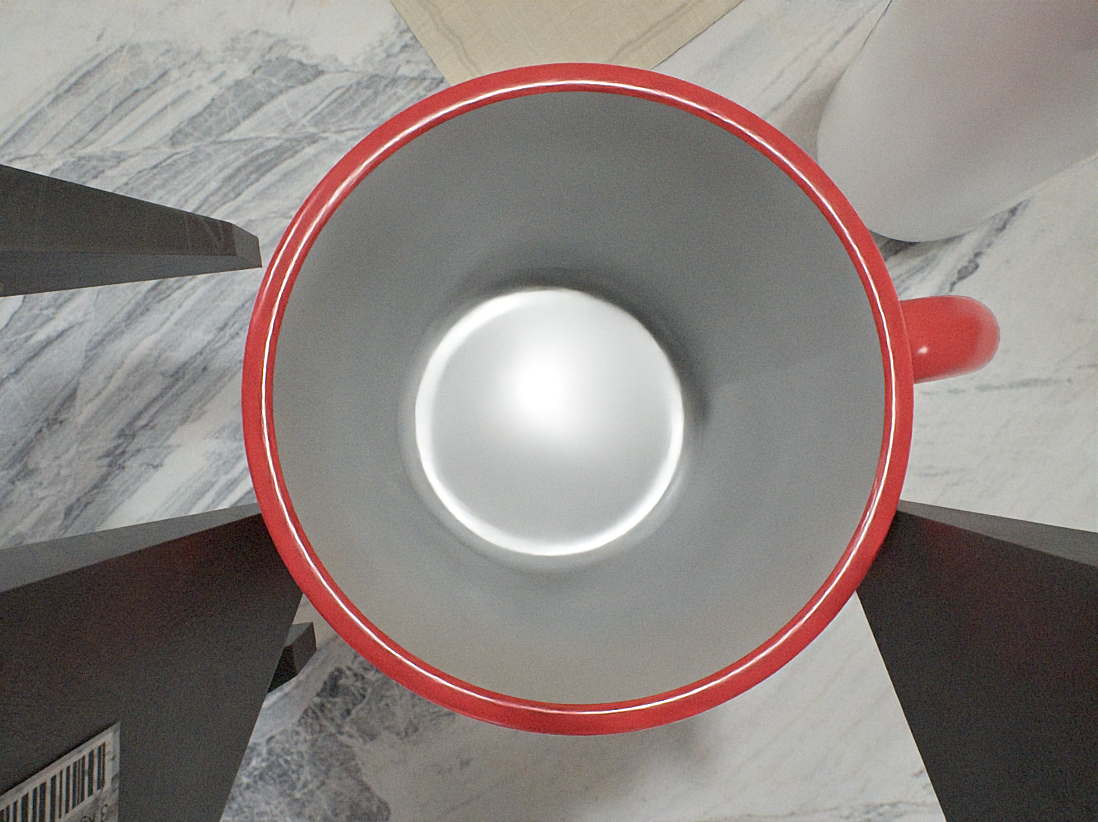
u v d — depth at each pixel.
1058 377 0.242
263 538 0.093
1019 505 0.242
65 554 0.065
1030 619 0.065
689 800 0.248
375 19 0.265
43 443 0.271
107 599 0.062
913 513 0.088
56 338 0.272
